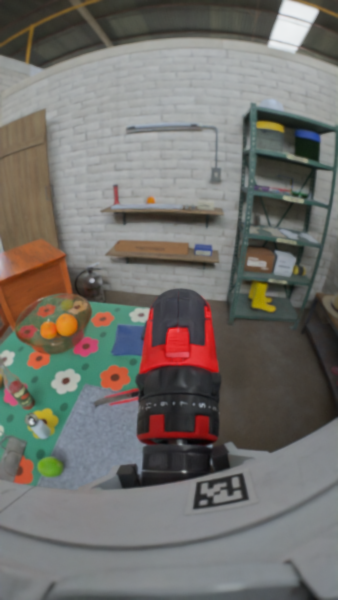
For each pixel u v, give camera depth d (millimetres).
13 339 700
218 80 1145
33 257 1284
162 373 132
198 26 2277
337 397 1026
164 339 147
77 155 1691
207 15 1834
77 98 1362
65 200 1957
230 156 1508
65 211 2023
